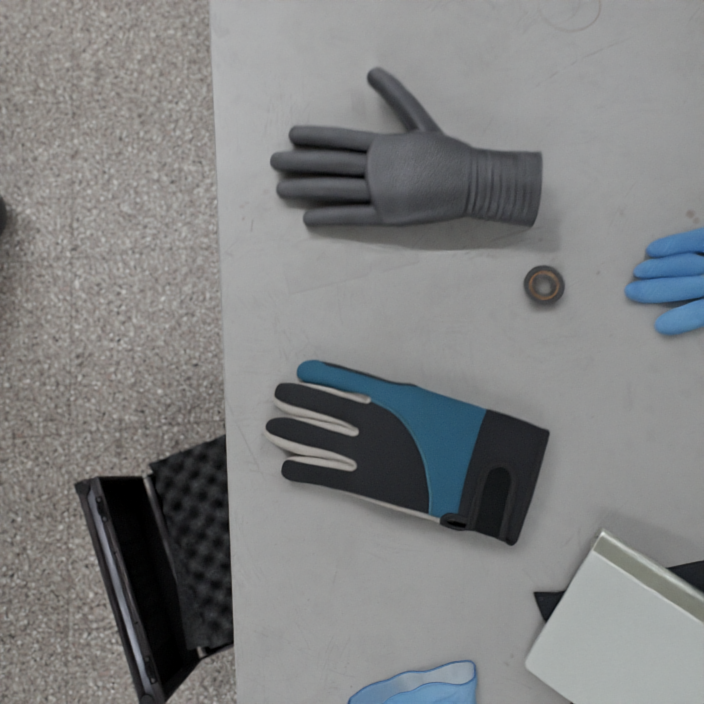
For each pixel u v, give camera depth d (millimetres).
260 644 511
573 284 573
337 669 507
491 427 528
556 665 494
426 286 572
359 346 561
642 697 481
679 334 563
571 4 632
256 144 601
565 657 495
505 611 516
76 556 1271
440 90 612
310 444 527
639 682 484
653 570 499
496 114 607
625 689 484
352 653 510
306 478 524
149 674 941
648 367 557
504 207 549
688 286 560
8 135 1458
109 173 1439
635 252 579
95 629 1243
